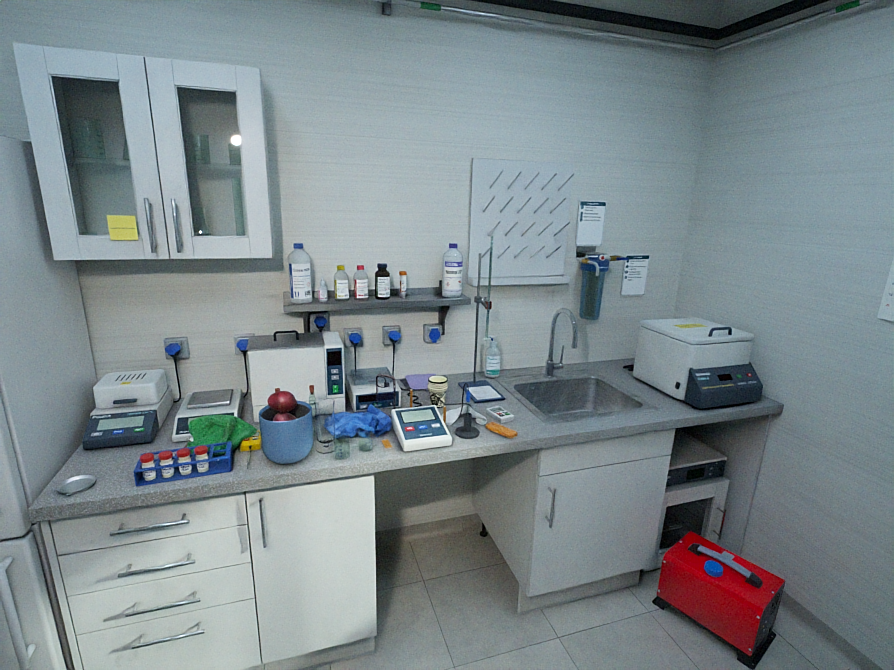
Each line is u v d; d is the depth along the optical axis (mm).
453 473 2500
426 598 2148
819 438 1960
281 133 1841
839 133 1824
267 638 1645
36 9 1535
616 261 2462
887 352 1717
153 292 1850
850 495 1861
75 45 1587
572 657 1889
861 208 1768
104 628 1458
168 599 1497
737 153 2237
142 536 1420
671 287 2616
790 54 1980
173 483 1398
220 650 1601
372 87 1896
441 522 2557
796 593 2091
